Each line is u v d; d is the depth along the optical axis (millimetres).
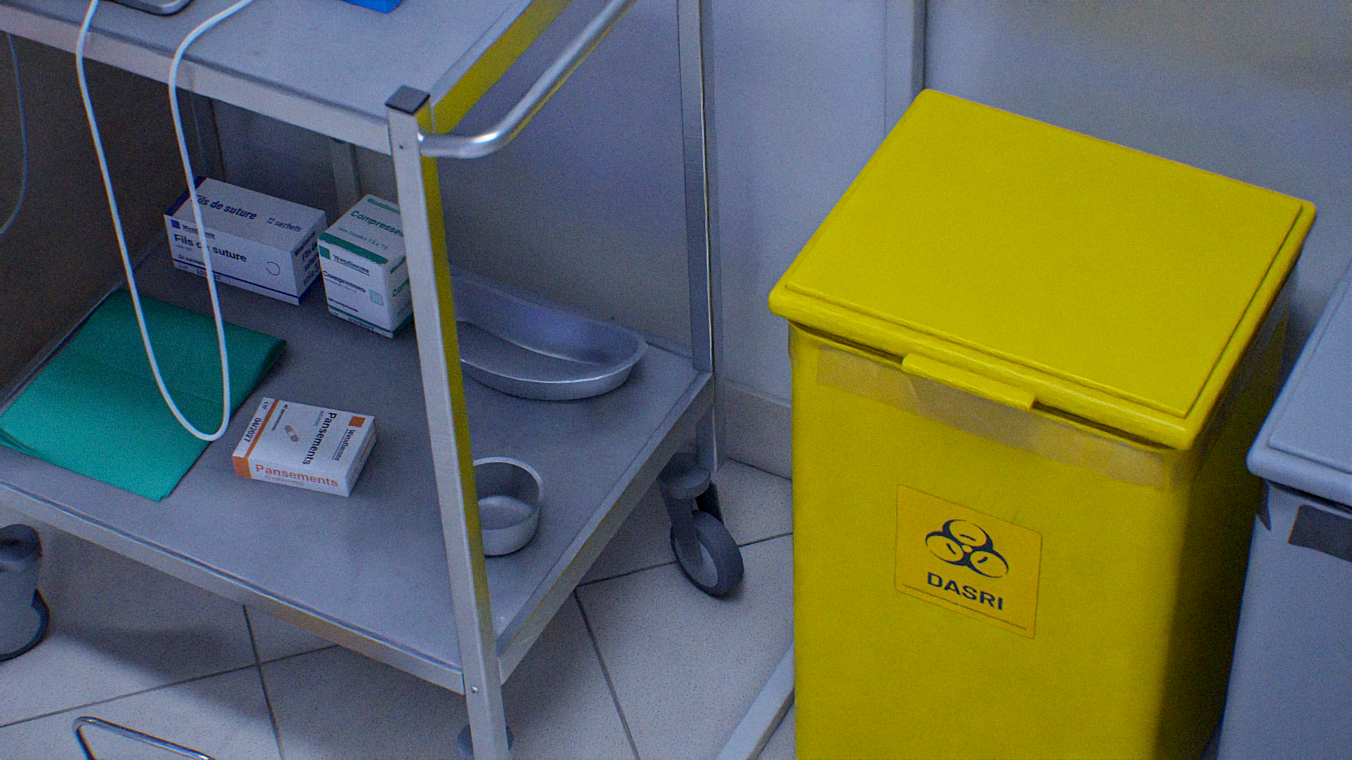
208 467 2369
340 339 2482
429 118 1824
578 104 2510
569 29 2455
